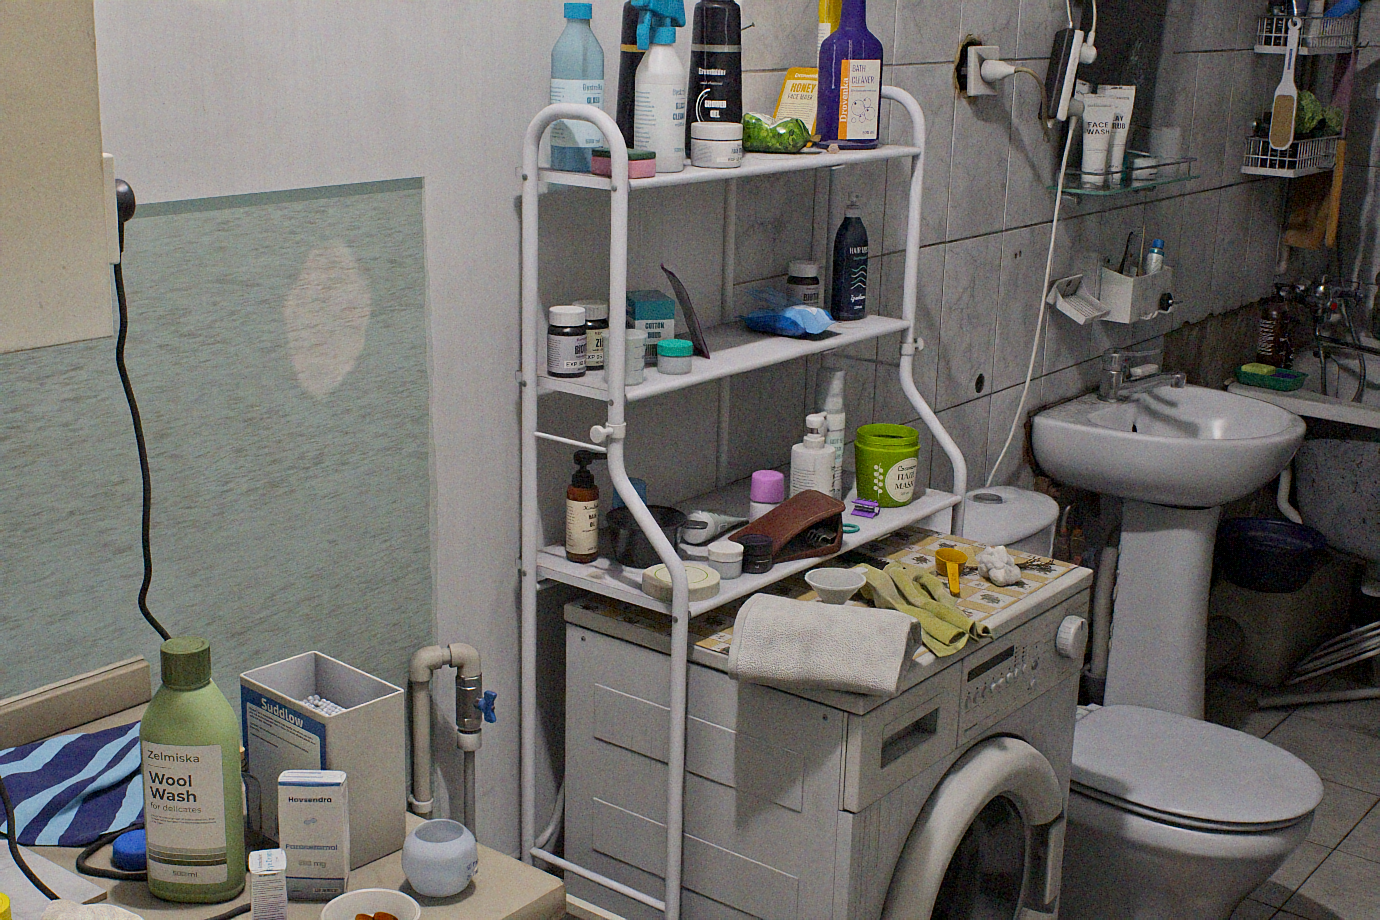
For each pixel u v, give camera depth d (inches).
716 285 99.61
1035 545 117.25
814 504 91.25
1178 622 136.81
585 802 90.49
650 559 87.81
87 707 70.19
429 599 85.62
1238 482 129.49
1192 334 157.78
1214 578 174.27
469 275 83.78
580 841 91.29
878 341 114.12
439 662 84.40
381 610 83.16
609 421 82.40
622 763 88.29
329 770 57.95
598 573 87.23
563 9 85.56
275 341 75.17
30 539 67.47
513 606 90.73
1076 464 132.12
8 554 66.83
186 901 57.10
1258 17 155.63
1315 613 172.66
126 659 71.90
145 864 59.14
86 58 49.03
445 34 79.74
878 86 96.33
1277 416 137.56
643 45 80.99
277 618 78.11
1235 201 159.31
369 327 79.28
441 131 80.63
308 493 78.21
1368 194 179.33
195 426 72.65
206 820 56.29
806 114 97.78
